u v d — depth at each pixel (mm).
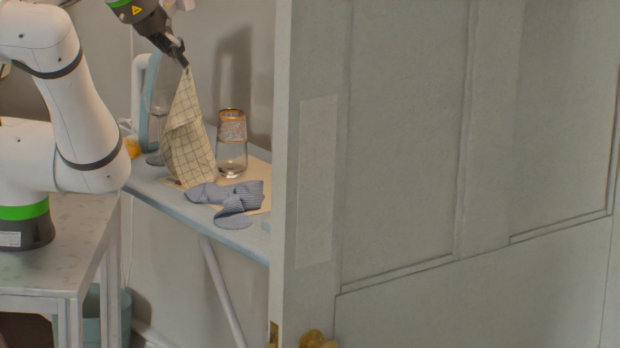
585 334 3066
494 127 2741
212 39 4008
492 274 2857
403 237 2714
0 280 3199
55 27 2892
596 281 3035
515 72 2728
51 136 3249
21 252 3321
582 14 2796
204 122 3990
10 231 3315
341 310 2668
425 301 2779
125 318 4432
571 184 2922
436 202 2734
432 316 2801
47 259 3294
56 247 3349
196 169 3594
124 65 4328
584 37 2818
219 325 4265
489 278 2856
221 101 4037
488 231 2816
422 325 2794
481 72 2681
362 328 2710
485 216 2799
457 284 2812
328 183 2558
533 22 2732
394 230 2697
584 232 2968
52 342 4785
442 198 2739
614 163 2961
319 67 2473
